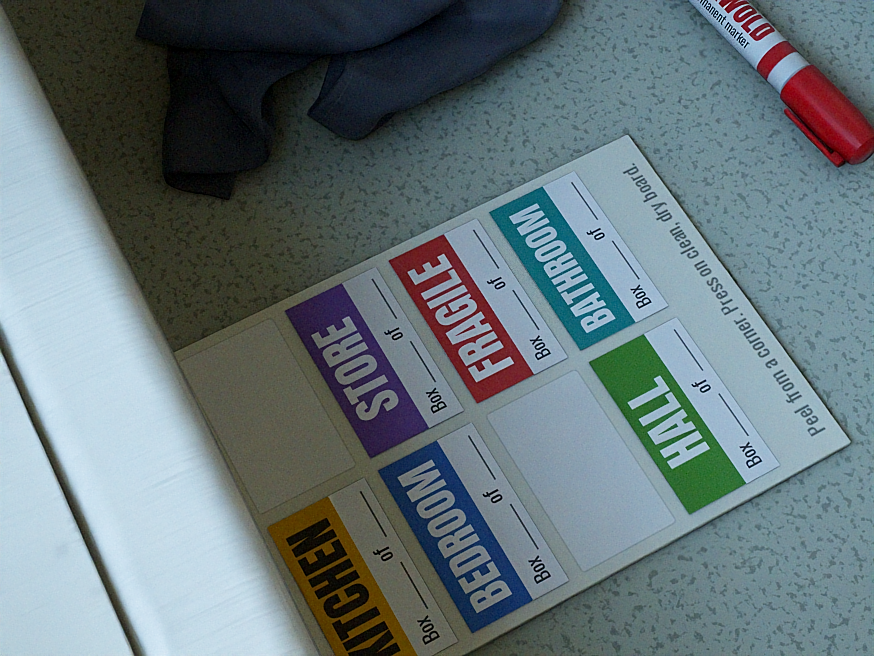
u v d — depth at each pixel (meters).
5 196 0.475
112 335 0.455
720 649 0.609
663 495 0.632
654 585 0.620
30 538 0.428
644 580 0.621
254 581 0.424
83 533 0.435
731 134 0.711
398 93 0.685
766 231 0.690
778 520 0.632
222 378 0.654
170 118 0.699
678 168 0.703
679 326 0.664
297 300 0.670
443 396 0.650
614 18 0.739
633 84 0.723
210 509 0.432
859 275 0.680
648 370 0.655
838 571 0.622
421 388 0.651
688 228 0.685
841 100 0.696
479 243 0.681
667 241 0.683
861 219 0.692
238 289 0.676
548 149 0.708
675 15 0.740
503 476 0.635
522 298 0.670
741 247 0.686
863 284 0.678
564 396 0.651
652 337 0.662
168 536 0.428
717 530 0.630
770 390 0.652
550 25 0.716
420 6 0.699
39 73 0.725
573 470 0.636
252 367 0.656
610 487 0.633
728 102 0.719
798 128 0.713
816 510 0.634
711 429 0.644
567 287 0.672
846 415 0.652
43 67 0.726
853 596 0.618
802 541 0.628
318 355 0.658
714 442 0.641
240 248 0.685
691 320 0.666
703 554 0.625
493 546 0.622
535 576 0.616
